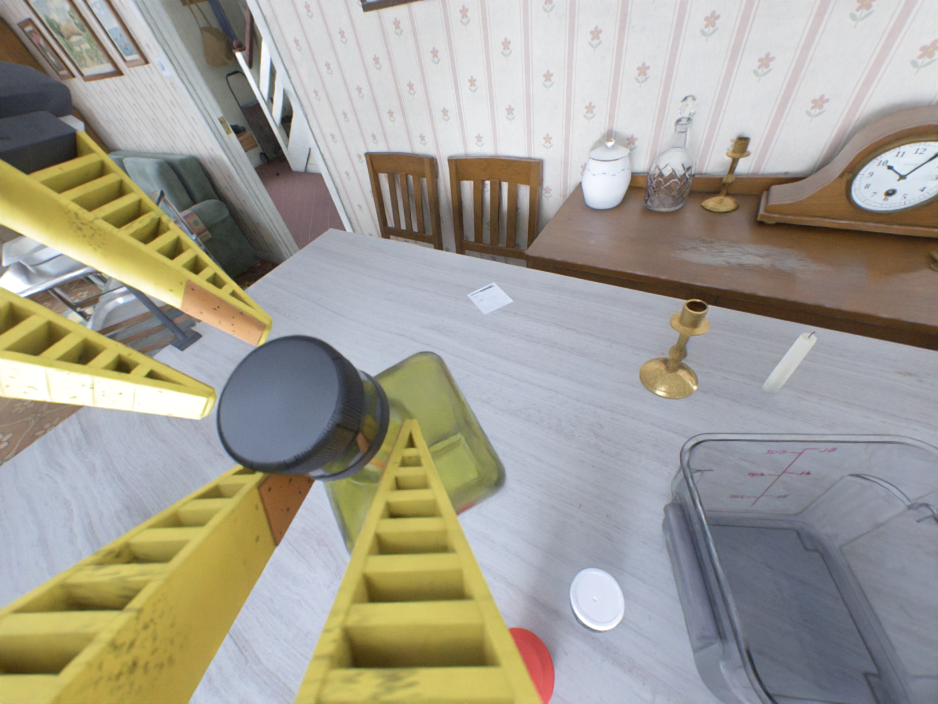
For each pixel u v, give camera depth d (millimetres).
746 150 883
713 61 886
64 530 633
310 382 85
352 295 963
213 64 4144
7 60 2579
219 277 158
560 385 657
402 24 1199
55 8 2131
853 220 810
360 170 1763
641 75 974
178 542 78
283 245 2745
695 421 568
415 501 85
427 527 76
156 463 697
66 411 2183
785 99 867
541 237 1037
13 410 2278
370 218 1975
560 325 758
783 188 899
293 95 1636
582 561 469
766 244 852
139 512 631
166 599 67
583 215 1077
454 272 953
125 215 150
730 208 961
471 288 894
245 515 91
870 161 726
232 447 82
